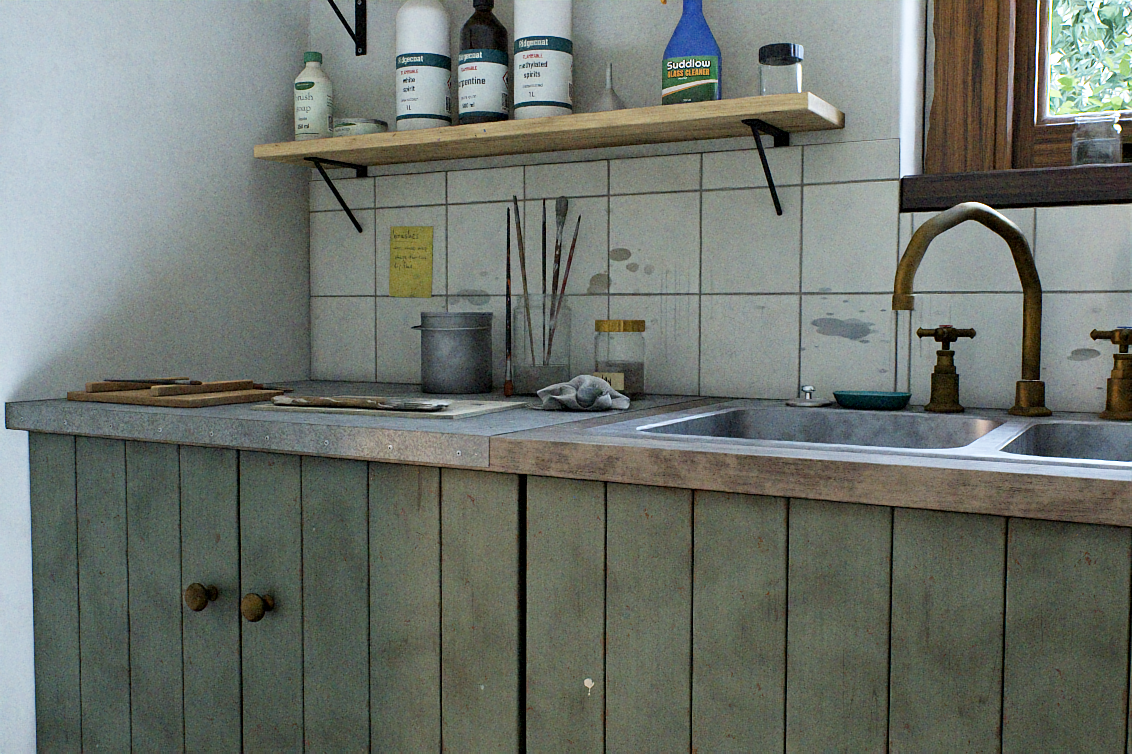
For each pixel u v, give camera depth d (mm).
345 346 1953
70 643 1484
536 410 1386
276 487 1288
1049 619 885
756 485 968
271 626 1302
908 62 1500
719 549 1021
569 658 1105
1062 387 1389
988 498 875
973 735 918
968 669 917
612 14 1678
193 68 1746
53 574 1495
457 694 1174
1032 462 914
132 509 1411
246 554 1316
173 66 1712
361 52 1909
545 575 1114
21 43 1488
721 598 1022
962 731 922
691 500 1032
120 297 1640
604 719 1090
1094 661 870
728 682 1022
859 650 961
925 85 1600
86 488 1453
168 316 1718
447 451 1127
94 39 1587
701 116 1434
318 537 1260
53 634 1501
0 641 1488
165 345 1714
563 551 1102
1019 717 899
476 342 1663
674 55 1507
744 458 973
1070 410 1386
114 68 1618
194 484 1354
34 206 1512
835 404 1479
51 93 1529
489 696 1154
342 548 1243
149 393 1490
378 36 1898
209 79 1776
